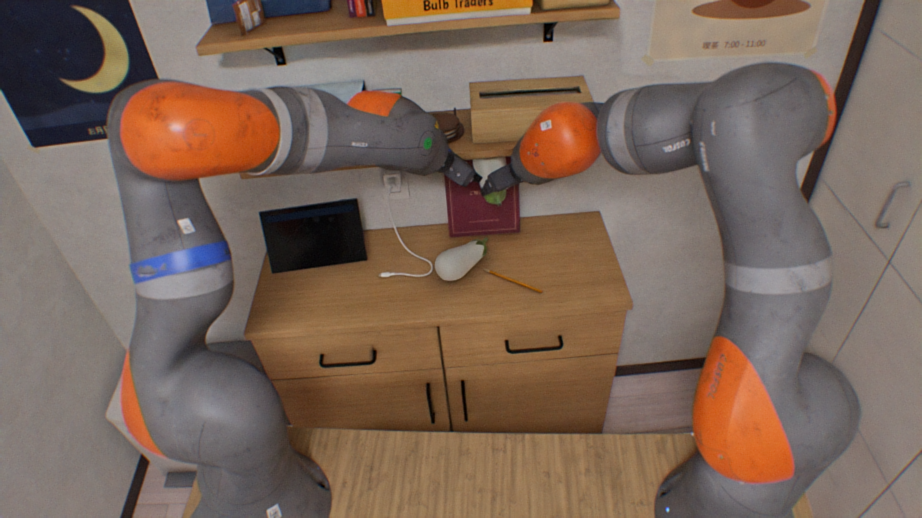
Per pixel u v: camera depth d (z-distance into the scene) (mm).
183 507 1873
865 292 1388
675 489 1016
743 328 747
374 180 1537
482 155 1271
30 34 1222
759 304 728
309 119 858
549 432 1726
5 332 1394
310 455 1209
